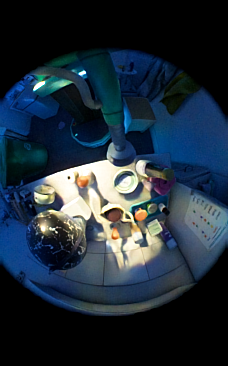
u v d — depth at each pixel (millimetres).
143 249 289
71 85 176
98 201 336
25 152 581
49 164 1134
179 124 388
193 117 193
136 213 312
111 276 172
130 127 760
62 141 1031
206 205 99
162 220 369
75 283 118
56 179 314
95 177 304
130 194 324
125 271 190
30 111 438
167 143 689
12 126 383
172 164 623
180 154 535
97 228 383
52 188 311
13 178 446
